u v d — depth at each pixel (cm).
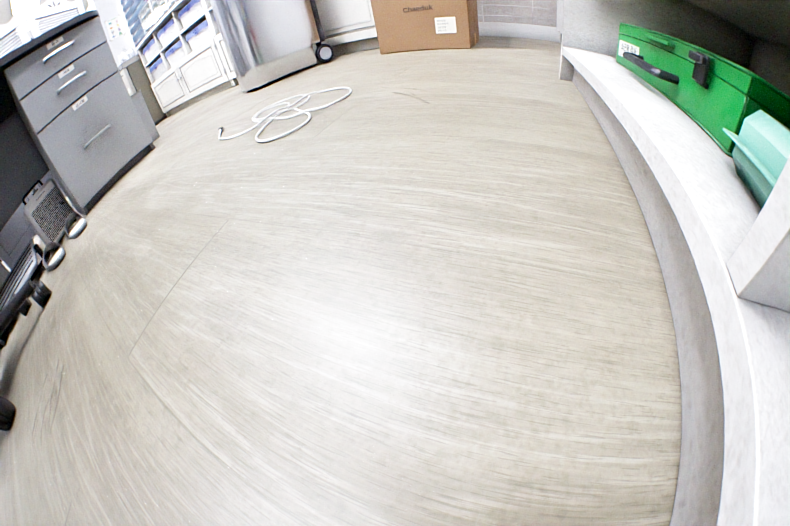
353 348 15.8
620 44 29.2
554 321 14.8
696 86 13.5
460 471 10.8
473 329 15.5
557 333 14.3
